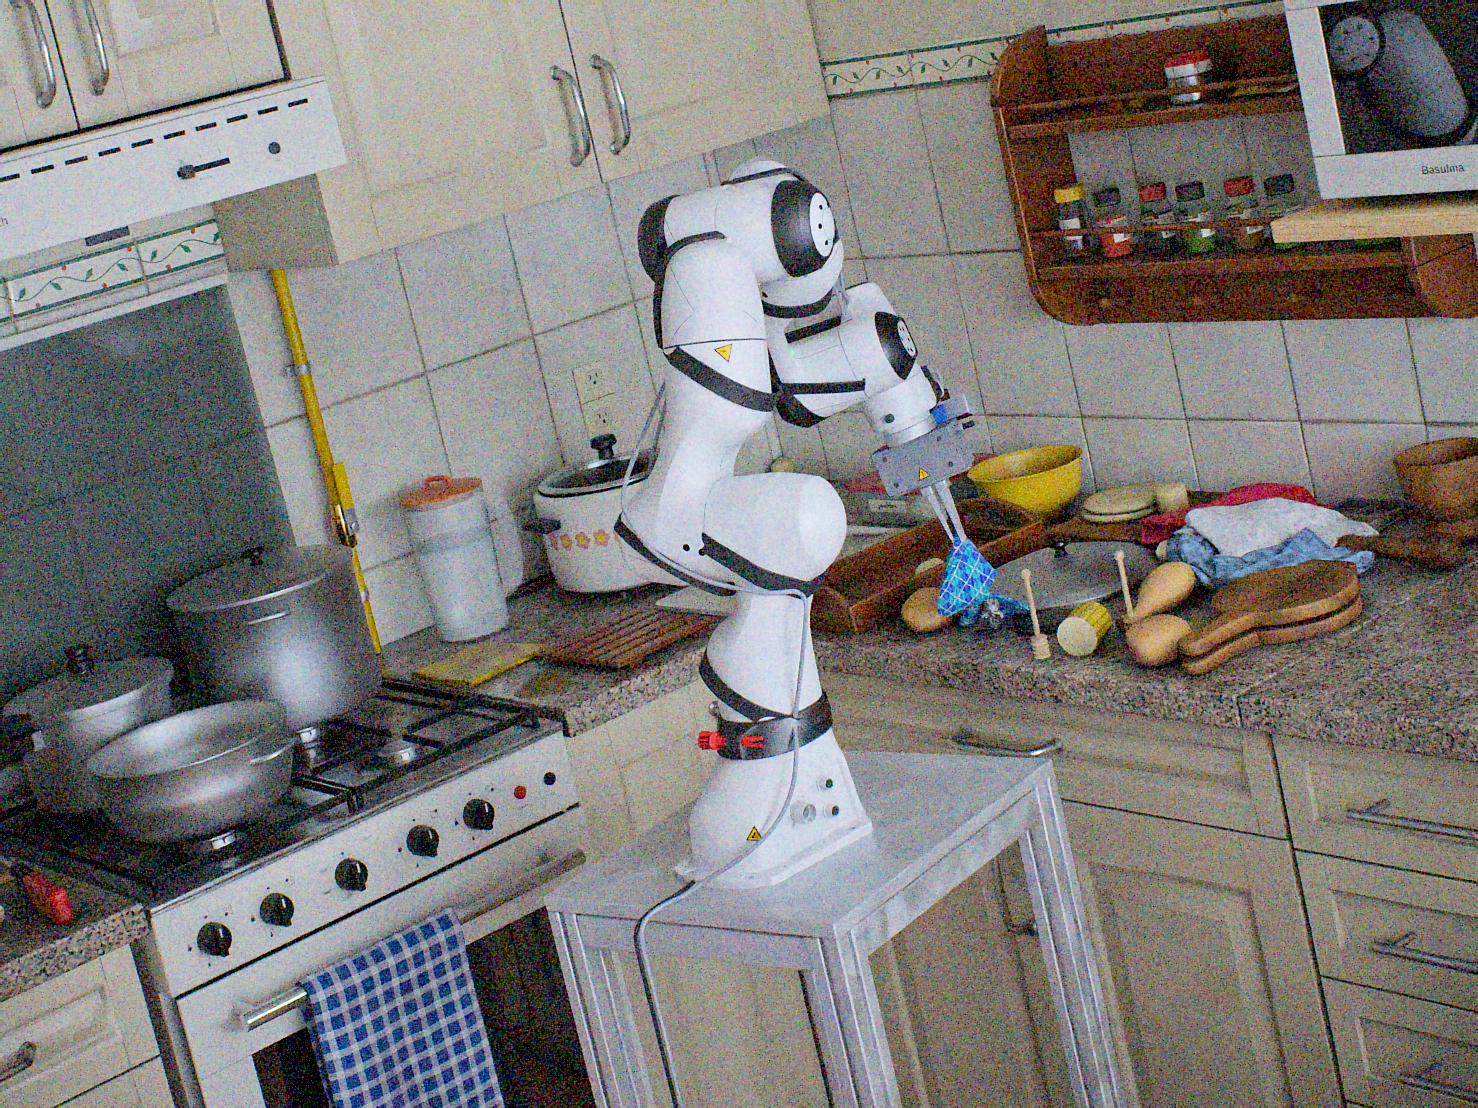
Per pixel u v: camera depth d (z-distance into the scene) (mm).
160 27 3361
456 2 3632
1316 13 2800
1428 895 2756
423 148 3596
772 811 2671
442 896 3247
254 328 3788
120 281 3661
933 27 3830
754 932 2580
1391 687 2758
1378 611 3011
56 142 3153
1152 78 3498
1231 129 3441
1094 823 3138
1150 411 3698
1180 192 3418
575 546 3841
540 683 3509
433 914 3182
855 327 3142
